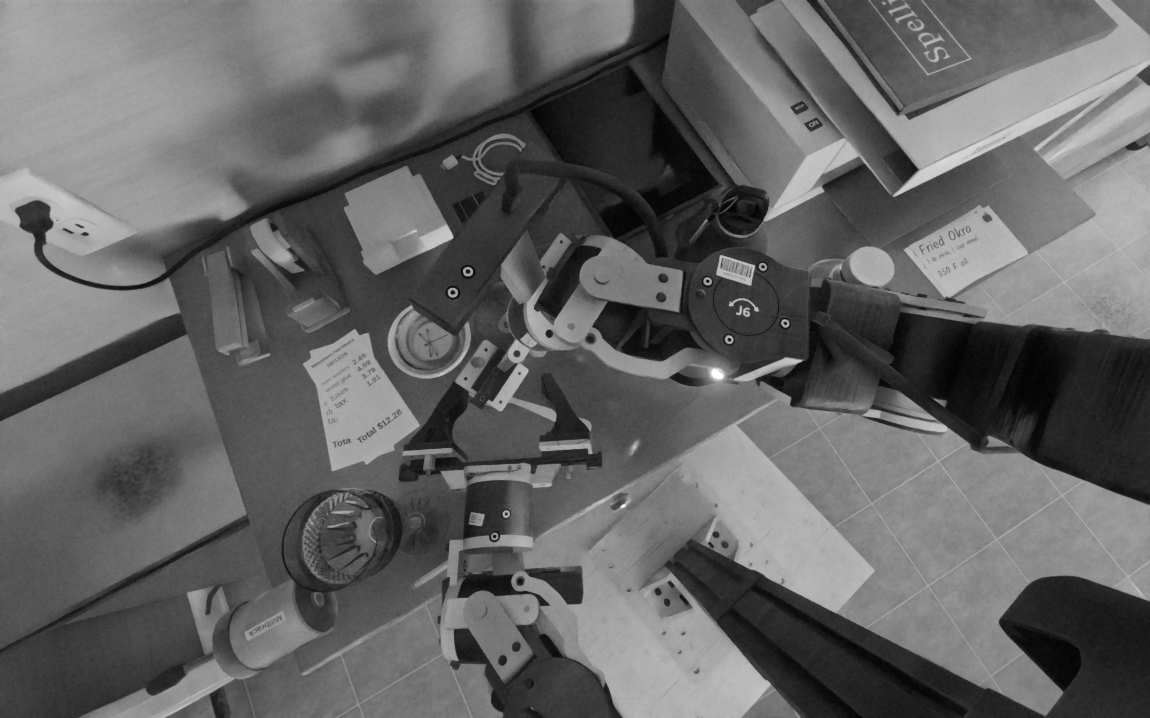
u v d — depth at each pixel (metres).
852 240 0.590
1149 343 0.181
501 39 0.573
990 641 1.126
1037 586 0.171
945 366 0.274
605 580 0.737
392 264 0.579
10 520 0.605
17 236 0.493
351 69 0.515
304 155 0.576
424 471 0.394
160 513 0.606
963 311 0.268
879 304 0.262
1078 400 0.199
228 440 0.527
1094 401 0.194
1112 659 0.133
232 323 0.517
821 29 0.455
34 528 0.602
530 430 0.527
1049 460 0.207
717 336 0.242
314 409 0.536
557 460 0.390
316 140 0.567
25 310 0.570
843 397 0.271
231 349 0.519
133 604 0.730
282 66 0.478
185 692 0.968
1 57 0.372
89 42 0.390
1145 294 1.370
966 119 0.424
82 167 0.467
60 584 0.583
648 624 0.711
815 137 0.480
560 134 0.626
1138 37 0.449
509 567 0.391
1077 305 1.362
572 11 0.588
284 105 0.513
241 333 0.523
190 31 0.417
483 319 0.436
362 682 1.112
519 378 0.391
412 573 0.487
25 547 0.596
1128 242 1.417
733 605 0.425
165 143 0.486
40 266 0.532
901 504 1.214
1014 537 1.190
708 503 0.759
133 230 0.546
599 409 0.533
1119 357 0.188
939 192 0.569
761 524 0.759
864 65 0.440
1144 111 0.822
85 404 0.646
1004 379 0.232
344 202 0.611
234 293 0.539
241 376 0.547
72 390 0.652
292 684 1.112
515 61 0.609
